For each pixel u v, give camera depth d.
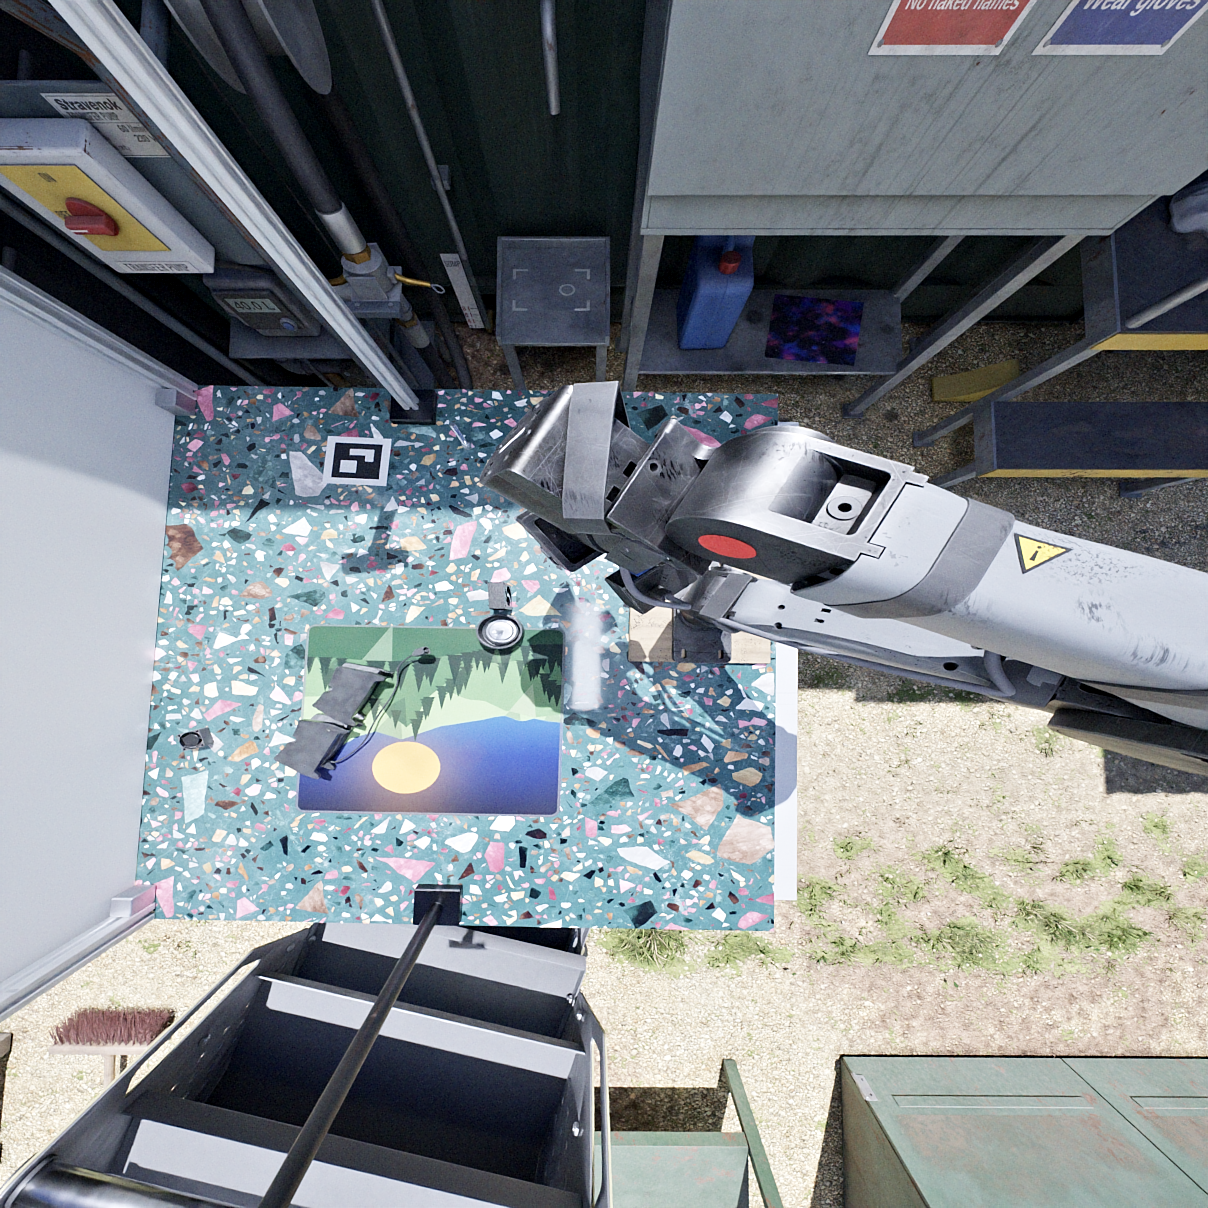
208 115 0.768
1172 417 1.037
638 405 0.514
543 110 0.778
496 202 0.925
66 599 0.414
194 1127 0.492
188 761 0.493
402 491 0.510
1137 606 0.120
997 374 1.219
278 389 0.517
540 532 0.283
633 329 0.923
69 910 0.424
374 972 0.873
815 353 1.086
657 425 0.513
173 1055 0.550
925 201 0.622
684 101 0.494
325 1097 0.278
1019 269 0.774
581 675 0.497
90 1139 0.458
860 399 1.231
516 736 0.491
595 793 0.490
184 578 0.505
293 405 0.516
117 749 0.463
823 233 0.674
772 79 0.474
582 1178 0.530
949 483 1.189
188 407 0.506
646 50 0.602
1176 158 0.553
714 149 0.544
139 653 0.482
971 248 1.060
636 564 0.233
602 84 0.727
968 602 0.128
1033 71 0.466
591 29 0.665
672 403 0.515
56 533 0.405
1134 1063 1.170
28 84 0.396
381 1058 0.720
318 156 0.856
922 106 0.498
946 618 0.138
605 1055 0.611
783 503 0.133
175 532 0.508
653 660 0.488
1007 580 0.125
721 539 0.155
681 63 0.461
